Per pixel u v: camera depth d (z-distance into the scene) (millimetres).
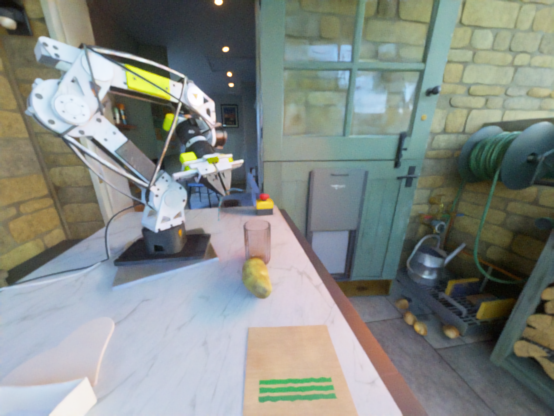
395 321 1314
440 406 890
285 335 298
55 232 1161
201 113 493
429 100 1086
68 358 264
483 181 1416
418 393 936
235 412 214
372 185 1233
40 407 213
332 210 1246
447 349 1134
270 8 922
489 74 1306
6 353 276
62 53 295
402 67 1033
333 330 307
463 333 1176
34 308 351
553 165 1086
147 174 417
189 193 3521
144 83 383
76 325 318
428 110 1102
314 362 261
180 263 463
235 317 331
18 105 1000
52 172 1119
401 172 1207
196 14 1932
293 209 1255
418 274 1488
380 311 1392
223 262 484
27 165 1024
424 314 1369
